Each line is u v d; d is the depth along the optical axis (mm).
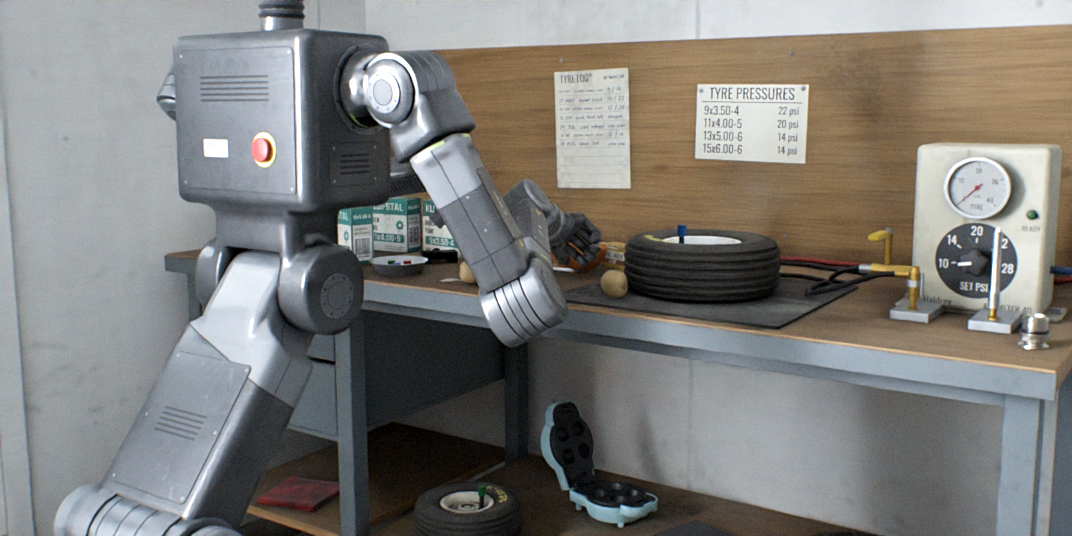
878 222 2120
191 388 1390
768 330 1541
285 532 2772
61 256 2184
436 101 1316
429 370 2383
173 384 1412
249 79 1376
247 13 2545
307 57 1319
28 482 2147
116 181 2279
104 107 2241
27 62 2090
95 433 2284
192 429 1346
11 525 2123
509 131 2626
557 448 2299
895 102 2072
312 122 1332
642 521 2241
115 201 2281
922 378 1401
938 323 1586
